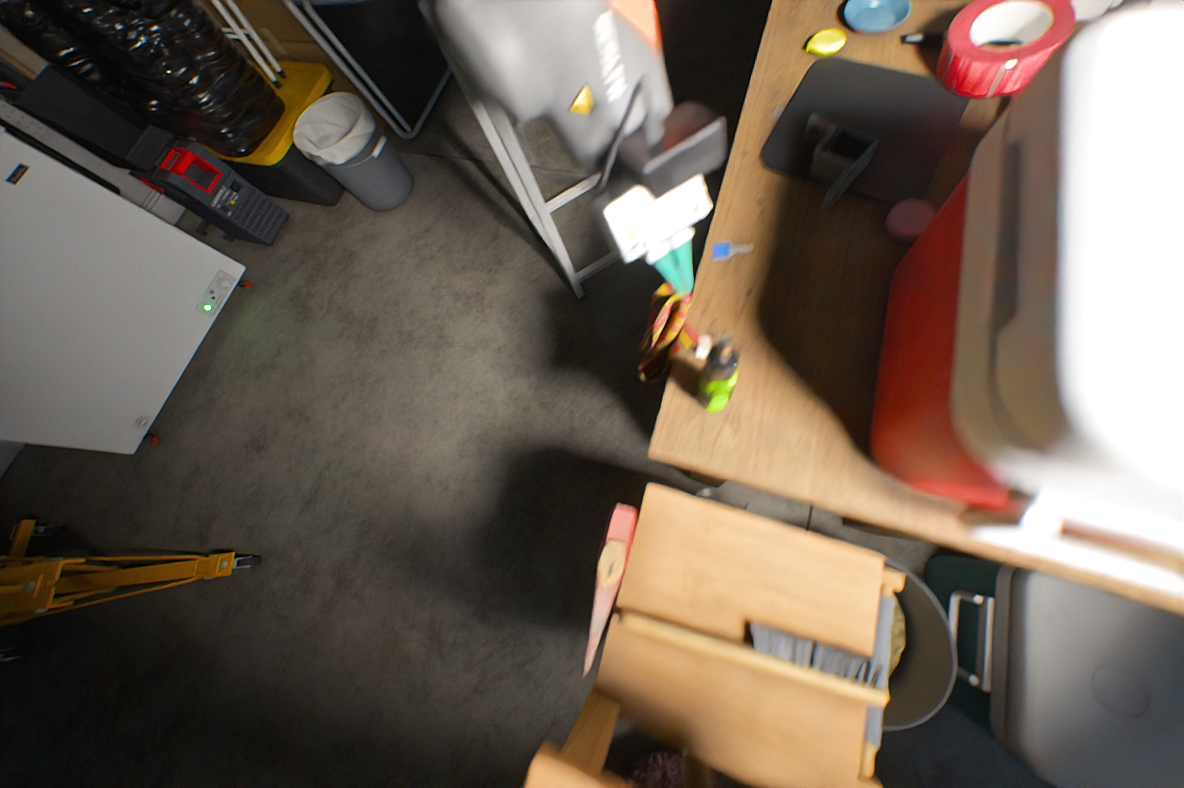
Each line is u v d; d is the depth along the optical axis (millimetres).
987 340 270
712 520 556
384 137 1713
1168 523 257
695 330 541
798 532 534
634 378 1478
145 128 1648
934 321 362
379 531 1461
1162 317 204
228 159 1746
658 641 523
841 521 1225
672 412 512
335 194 1997
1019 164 282
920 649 895
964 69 549
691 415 507
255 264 1994
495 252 1765
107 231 1468
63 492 1757
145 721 1392
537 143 1925
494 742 1199
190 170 1727
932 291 380
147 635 1488
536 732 1189
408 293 1776
